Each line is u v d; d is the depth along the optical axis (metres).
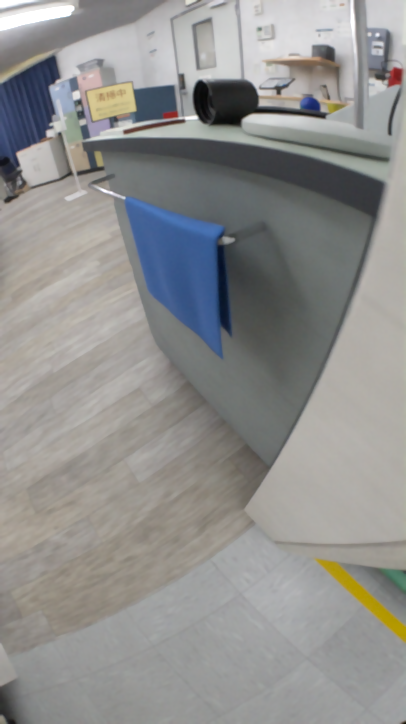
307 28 0.961
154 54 2.120
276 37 1.174
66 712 0.259
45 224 2.322
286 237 0.271
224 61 1.677
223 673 0.386
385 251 0.074
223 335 0.538
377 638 0.373
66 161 3.706
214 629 0.485
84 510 0.737
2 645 0.380
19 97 2.638
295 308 0.324
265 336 0.416
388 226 0.067
